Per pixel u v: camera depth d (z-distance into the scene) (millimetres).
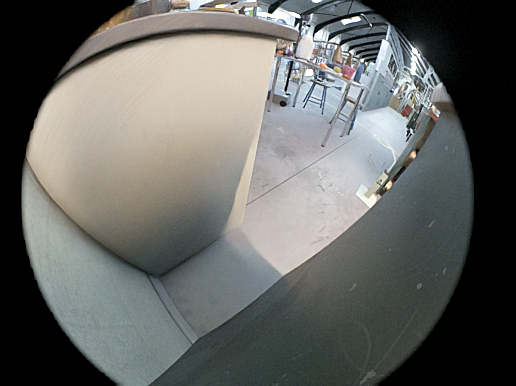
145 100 211
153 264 589
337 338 60
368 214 259
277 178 1186
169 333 377
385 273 76
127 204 328
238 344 175
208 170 454
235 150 470
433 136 108
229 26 173
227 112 352
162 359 221
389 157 1789
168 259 648
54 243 131
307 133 1663
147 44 138
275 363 76
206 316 626
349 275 130
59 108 95
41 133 84
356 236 225
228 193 612
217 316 634
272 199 1069
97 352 79
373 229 170
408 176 156
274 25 204
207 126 346
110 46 91
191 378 107
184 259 759
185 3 193
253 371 78
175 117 277
